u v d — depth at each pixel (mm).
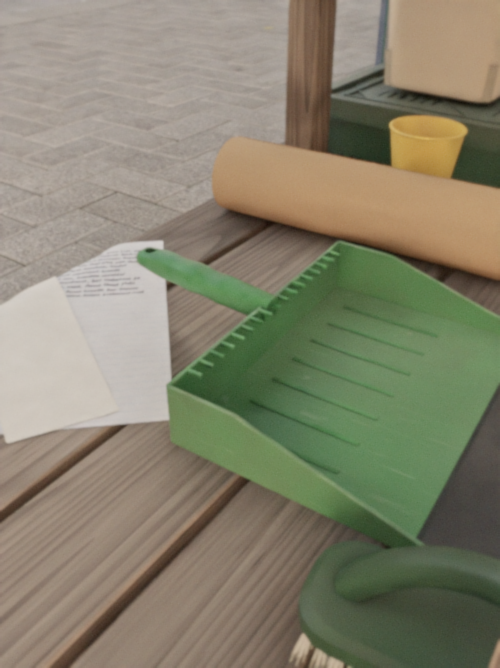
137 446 447
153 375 510
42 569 367
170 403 429
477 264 610
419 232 621
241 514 400
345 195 650
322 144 897
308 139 874
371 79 1058
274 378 501
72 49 2630
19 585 358
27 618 342
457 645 289
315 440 447
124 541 383
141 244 690
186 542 398
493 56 879
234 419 402
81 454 449
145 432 458
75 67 2376
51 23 3108
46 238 1243
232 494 428
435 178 635
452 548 277
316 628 298
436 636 292
